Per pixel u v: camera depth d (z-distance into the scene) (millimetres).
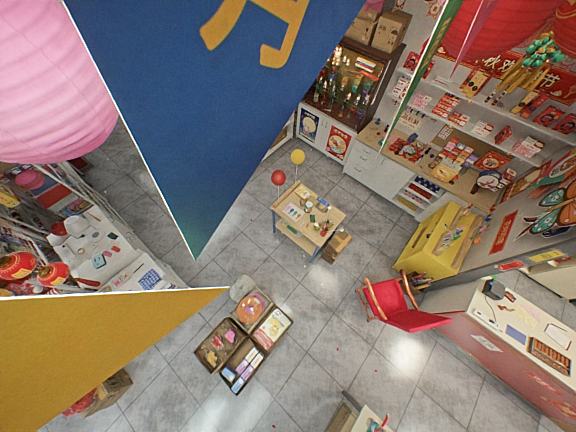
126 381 2444
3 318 51
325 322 2846
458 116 2627
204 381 2529
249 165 116
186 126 72
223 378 2139
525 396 2407
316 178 3963
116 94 52
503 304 2127
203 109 72
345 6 88
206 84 67
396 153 3090
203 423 2356
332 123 3555
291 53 84
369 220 3574
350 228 3499
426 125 3057
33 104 359
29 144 396
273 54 78
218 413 2397
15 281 1237
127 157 4111
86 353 78
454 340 2625
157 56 53
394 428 2367
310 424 2369
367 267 3203
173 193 88
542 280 3028
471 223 2727
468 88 2404
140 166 4015
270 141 115
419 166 3014
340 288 3054
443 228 2686
